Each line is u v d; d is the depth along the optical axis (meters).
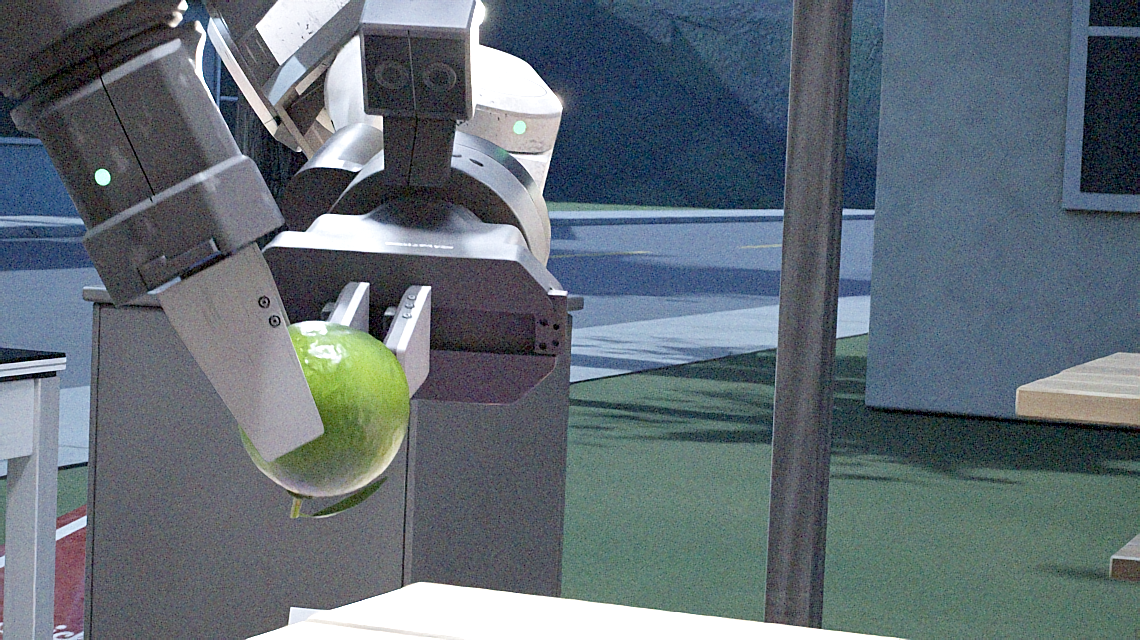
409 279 0.902
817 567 4.723
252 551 3.037
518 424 3.208
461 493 3.066
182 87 0.736
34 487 2.660
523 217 0.982
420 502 2.963
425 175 0.950
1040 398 3.032
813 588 4.708
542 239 1.011
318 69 1.287
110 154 0.733
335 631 1.322
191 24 0.764
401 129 0.953
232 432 3.041
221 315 0.747
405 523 2.955
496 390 0.910
